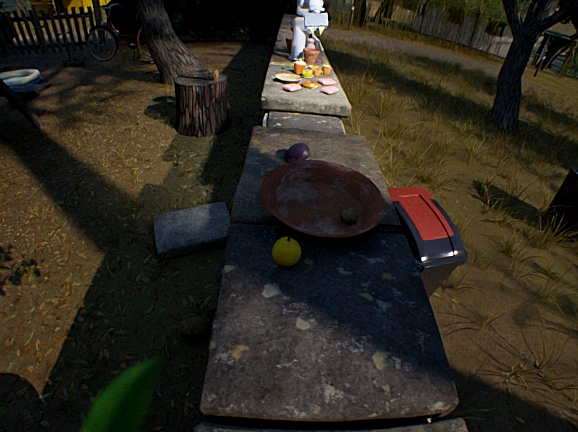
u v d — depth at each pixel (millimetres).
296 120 1390
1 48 5182
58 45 5283
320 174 861
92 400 941
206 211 1718
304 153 923
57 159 2123
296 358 488
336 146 1064
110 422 87
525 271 1573
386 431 400
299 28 1915
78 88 3577
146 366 98
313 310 563
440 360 495
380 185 902
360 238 721
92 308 1243
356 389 453
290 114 1439
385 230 776
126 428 86
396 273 647
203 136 2549
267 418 433
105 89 3431
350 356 497
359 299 589
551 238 1814
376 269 652
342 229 724
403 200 1237
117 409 89
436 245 1090
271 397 434
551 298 1477
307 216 748
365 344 516
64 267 1386
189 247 1527
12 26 4915
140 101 3137
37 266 1360
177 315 1284
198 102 2374
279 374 464
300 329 531
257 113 3004
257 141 1040
